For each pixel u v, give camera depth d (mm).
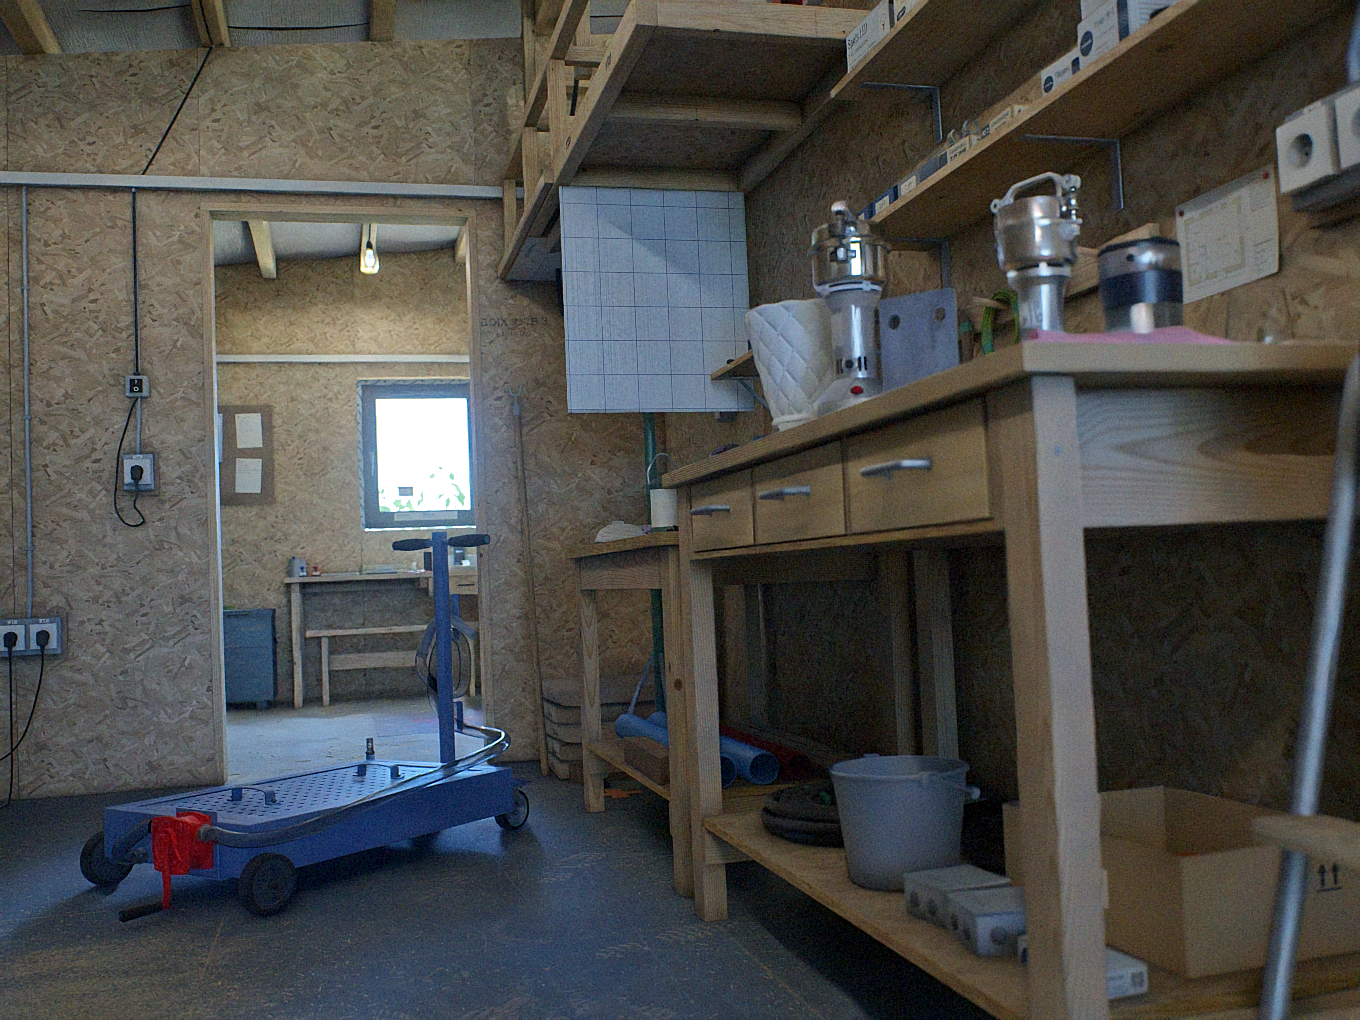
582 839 3225
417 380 8256
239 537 7825
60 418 4361
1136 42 1641
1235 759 1797
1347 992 1342
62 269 4389
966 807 2095
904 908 1692
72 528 4351
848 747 3207
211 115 4546
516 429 4694
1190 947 1355
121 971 2231
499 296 4778
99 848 2894
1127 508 1305
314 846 2737
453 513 8250
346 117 4669
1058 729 1192
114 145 4455
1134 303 1541
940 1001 1901
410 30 4921
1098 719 2128
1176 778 1929
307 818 2726
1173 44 1648
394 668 8020
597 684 3623
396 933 2413
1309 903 1400
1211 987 1322
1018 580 1244
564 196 3661
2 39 4493
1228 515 1336
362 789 3049
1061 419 1211
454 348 8231
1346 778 1594
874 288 1841
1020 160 2105
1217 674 1830
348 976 2153
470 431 8309
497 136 4811
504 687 4700
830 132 3194
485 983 2086
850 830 1820
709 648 2435
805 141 3365
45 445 4344
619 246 3694
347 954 2285
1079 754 1196
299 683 7265
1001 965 1431
